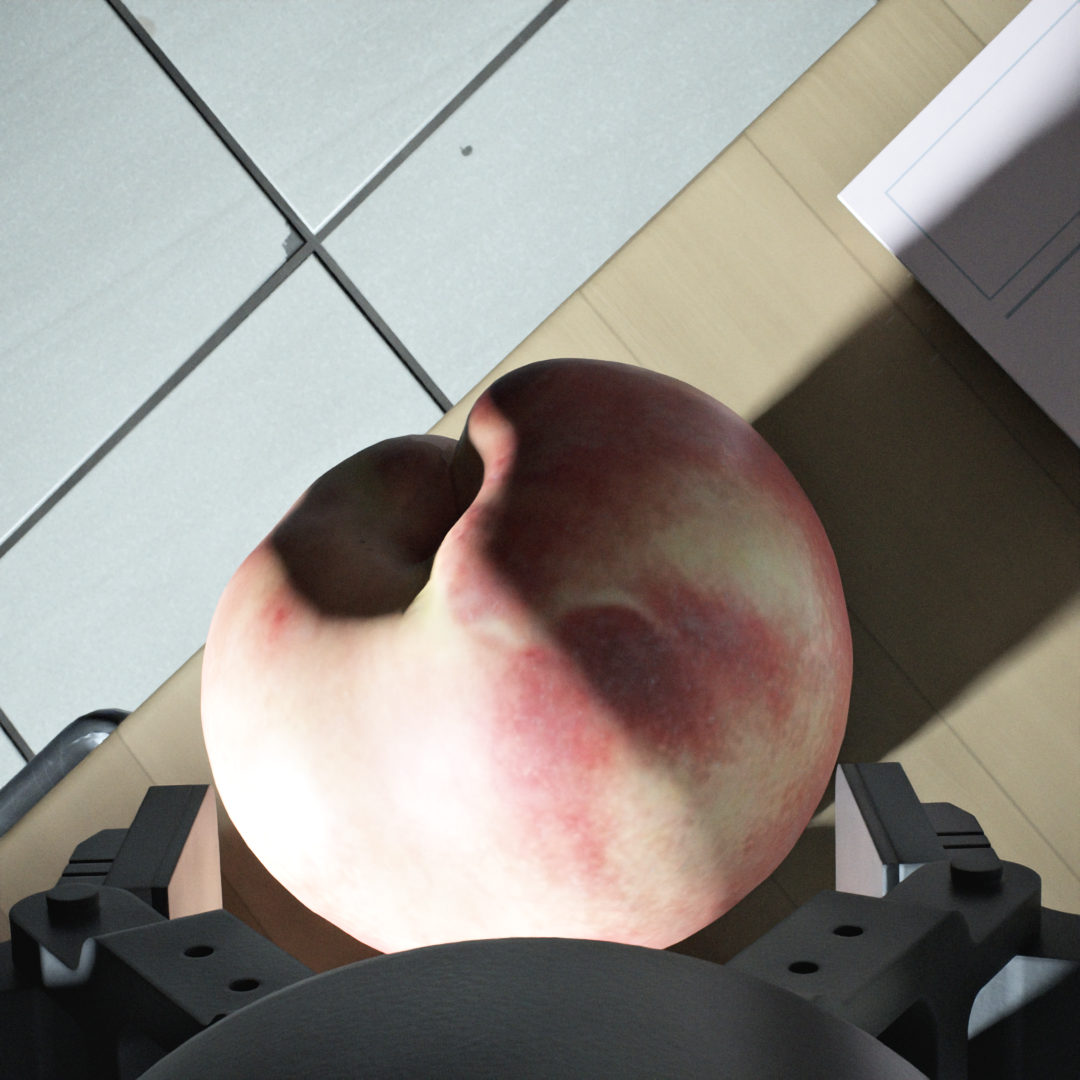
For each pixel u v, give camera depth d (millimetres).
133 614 1331
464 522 339
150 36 1349
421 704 332
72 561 1344
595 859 333
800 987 195
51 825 493
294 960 204
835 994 193
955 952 212
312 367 1307
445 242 1288
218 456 1321
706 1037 138
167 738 486
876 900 213
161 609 1326
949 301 430
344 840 342
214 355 1325
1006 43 430
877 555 446
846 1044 147
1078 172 425
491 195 1282
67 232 1356
